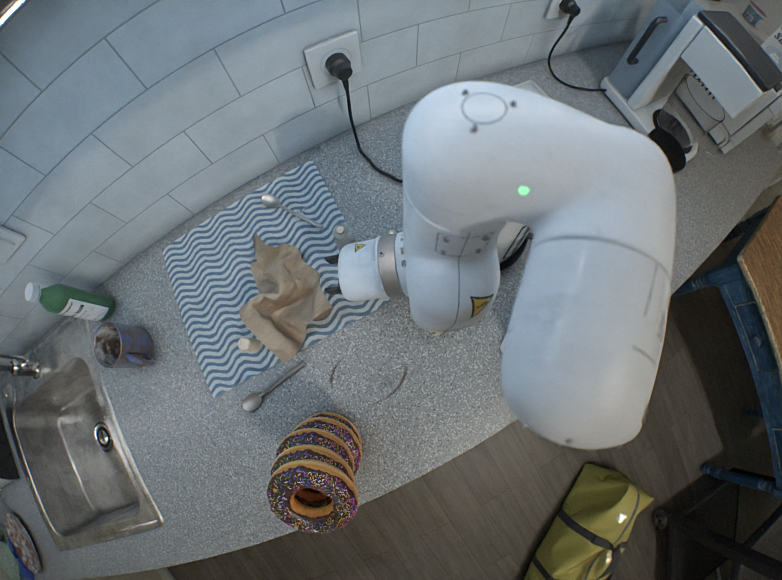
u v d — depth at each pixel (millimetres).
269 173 611
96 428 651
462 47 543
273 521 473
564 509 1201
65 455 612
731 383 1345
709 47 342
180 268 571
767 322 682
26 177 265
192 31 282
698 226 587
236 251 576
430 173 163
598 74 677
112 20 203
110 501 605
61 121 253
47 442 571
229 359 535
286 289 500
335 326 547
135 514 470
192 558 446
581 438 126
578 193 140
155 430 504
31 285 351
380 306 554
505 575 1181
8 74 151
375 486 491
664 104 621
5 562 309
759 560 462
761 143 659
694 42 365
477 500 1280
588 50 698
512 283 561
